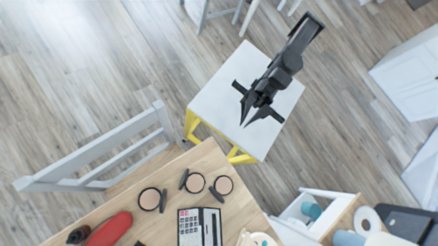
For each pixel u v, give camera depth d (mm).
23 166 1089
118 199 554
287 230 1019
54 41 1314
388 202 1735
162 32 1562
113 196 794
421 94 1879
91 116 1253
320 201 1549
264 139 731
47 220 1055
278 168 1524
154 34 1537
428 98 1855
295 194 1505
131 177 831
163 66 1485
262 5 1962
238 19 1823
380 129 1955
